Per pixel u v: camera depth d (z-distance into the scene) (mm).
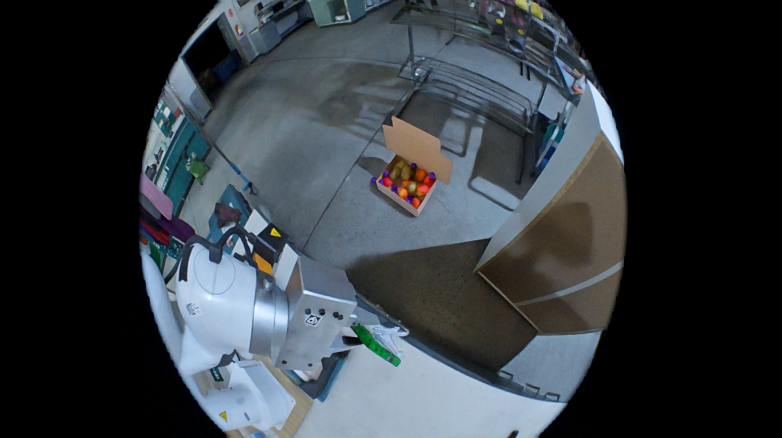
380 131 1690
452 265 1185
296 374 316
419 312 1115
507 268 779
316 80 2296
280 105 2242
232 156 2081
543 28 1211
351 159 1621
